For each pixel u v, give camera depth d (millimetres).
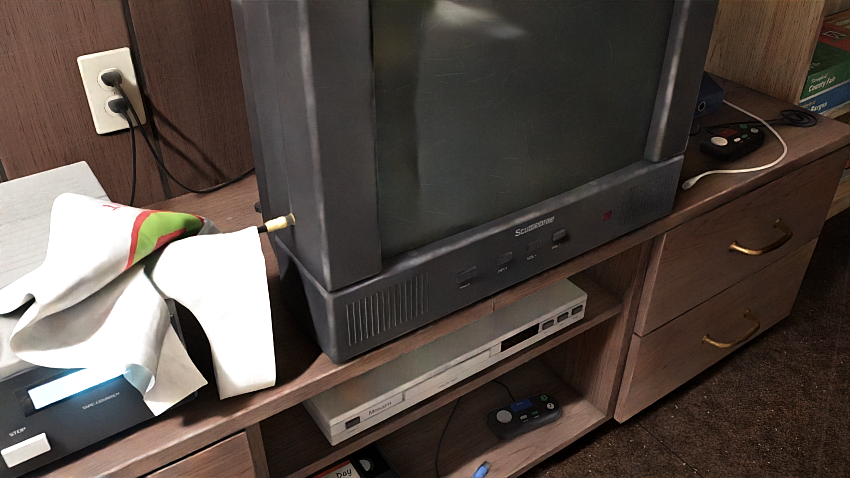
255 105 709
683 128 902
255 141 779
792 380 1414
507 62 685
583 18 718
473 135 707
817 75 1462
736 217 1122
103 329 583
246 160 1138
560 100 754
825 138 1211
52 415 606
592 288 1135
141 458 651
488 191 763
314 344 778
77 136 967
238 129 1104
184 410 698
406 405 908
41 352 570
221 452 707
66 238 662
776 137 1212
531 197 814
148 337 583
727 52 1540
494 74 683
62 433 620
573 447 1277
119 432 674
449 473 1138
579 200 845
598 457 1258
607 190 869
